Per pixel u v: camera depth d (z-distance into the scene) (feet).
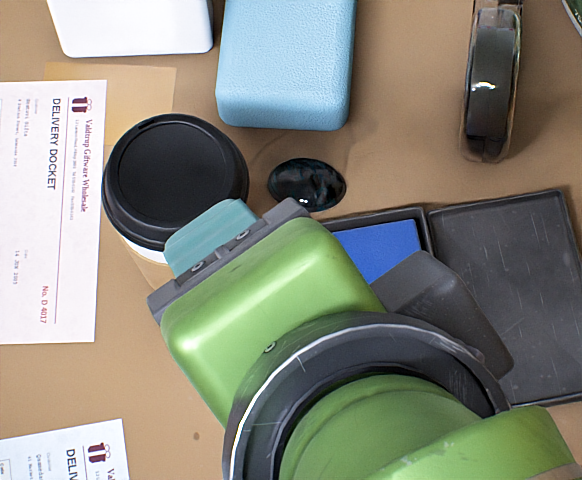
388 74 2.900
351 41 2.828
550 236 2.748
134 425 2.620
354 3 2.863
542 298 2.699
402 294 1.421
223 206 1.719
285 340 1.320
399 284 1.448
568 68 2.902
